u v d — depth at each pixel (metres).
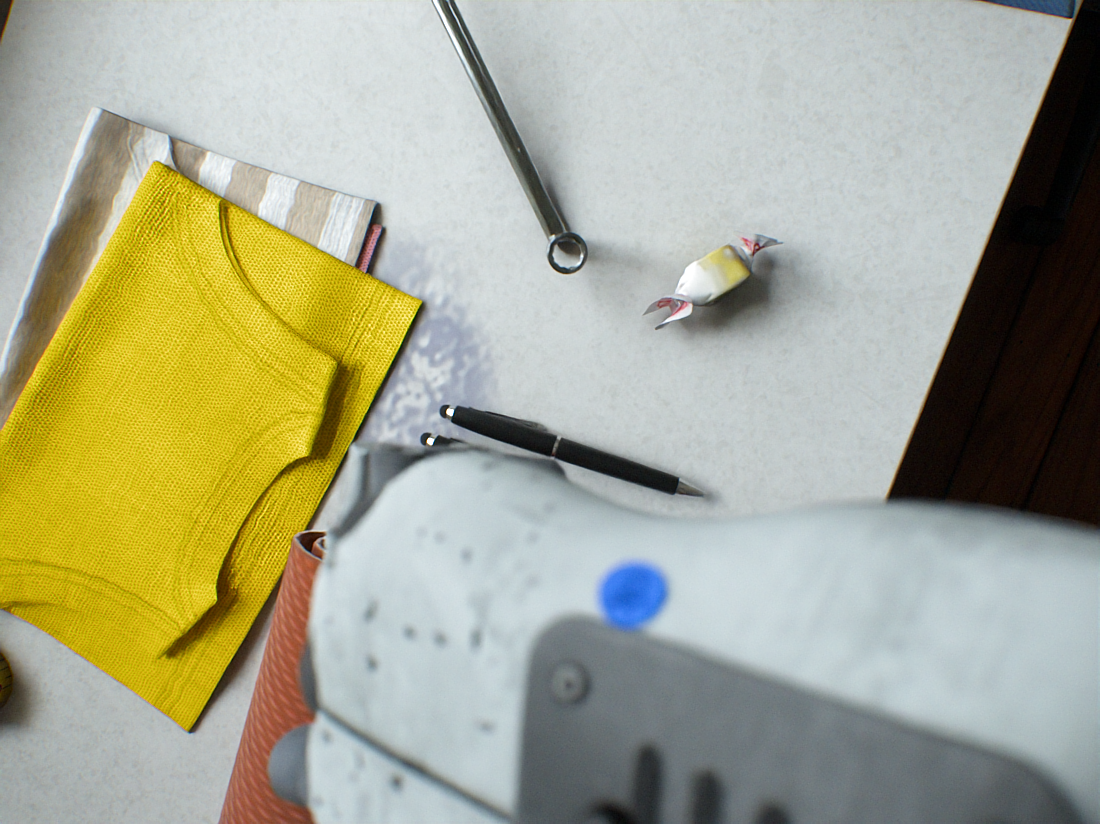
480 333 0.355
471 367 0.355
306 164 0.362
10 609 0.378
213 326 0.355
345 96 0.359
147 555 0.361
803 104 0.337
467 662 0.067
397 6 0.355
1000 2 0.326
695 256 0.344
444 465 0.081
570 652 0.061
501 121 0.336
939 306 0.333
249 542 0.362
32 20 0.375
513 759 0.064
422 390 0.359
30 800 0.386
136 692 0.375
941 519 0.059
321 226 0.357
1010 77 0.328
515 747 0.064
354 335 0.357
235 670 0.372
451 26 0.330
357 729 0.077
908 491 1.056
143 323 0.359
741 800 0.051
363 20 0.357
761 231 0.340
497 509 0.073
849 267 0.337
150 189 0.352
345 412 0.359
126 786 0.380
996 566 0.052
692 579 0.061
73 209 0.356
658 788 0.055
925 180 0.332
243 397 0.356
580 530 0.069
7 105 0.378
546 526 0.070
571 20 0.347
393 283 0.359
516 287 0.353
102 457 0.363
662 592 0.061
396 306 0.356
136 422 0.361
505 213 0.352
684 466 0.347
